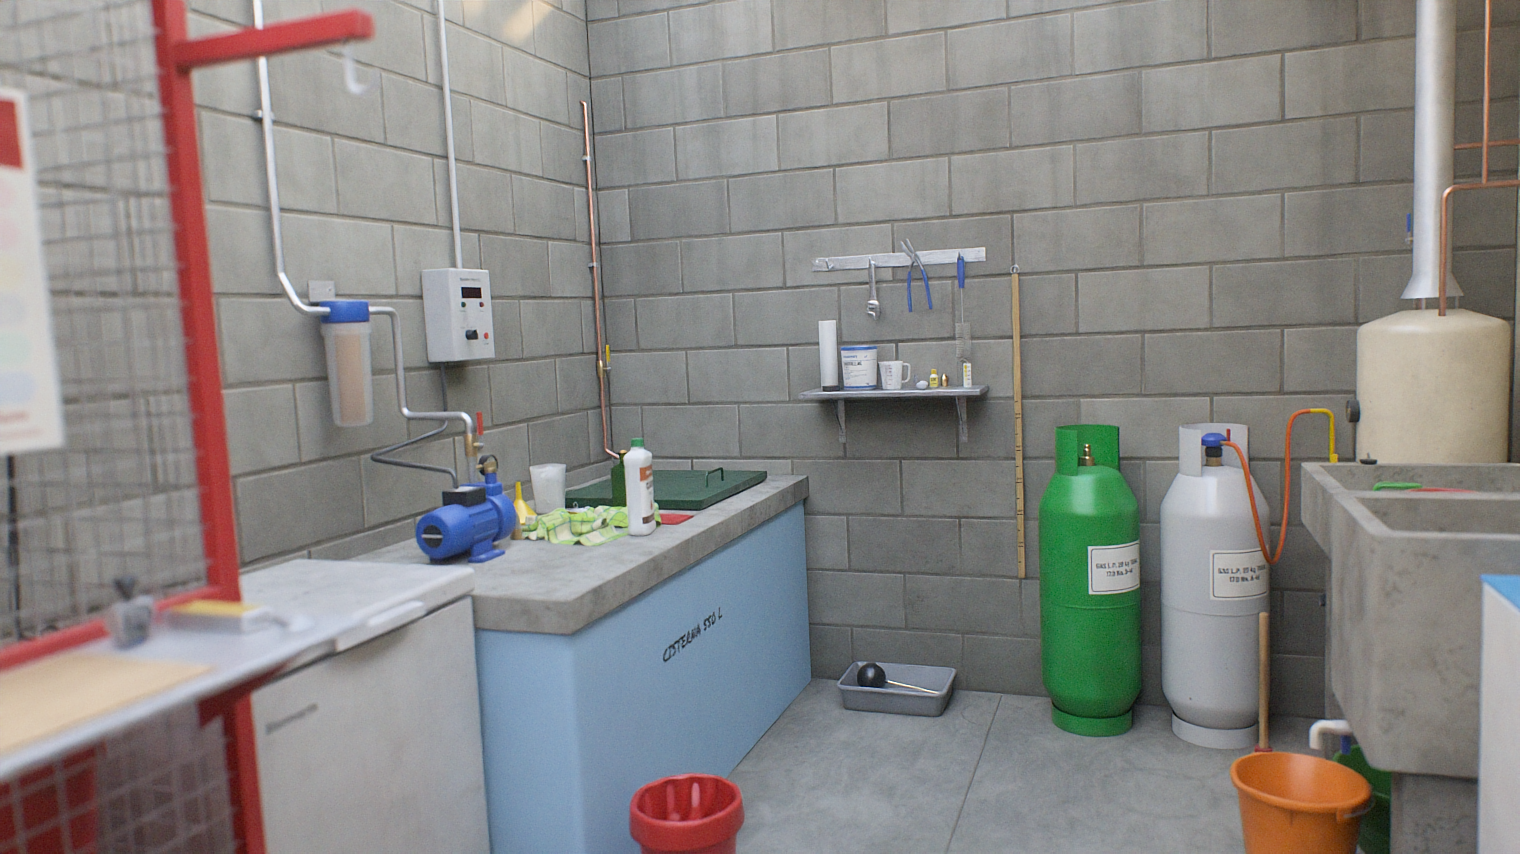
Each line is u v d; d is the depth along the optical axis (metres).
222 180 2.369
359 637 1.875
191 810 1.684
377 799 1.969
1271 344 3.245
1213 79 3.223
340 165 2.720
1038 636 3.599
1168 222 3.311
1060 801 2.842
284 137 2.543
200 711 1.359
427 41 3.059
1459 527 2.256
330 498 2.675
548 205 3.677
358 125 2.785
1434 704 1.938
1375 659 1.970
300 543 2.577
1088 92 3.354
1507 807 1.725
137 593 2.159
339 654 1.885
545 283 3.654
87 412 2.060
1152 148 3.305
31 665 1.137
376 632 1.917
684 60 3.824
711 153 3.826
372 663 1.960
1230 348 3.287
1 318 1.129
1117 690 3.210
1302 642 3.305
